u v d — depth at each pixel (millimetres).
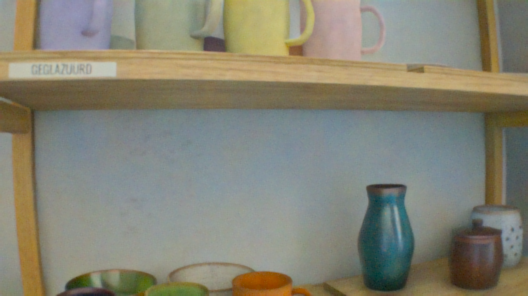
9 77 341
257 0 508
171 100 599
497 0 1060
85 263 712
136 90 467
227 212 803
